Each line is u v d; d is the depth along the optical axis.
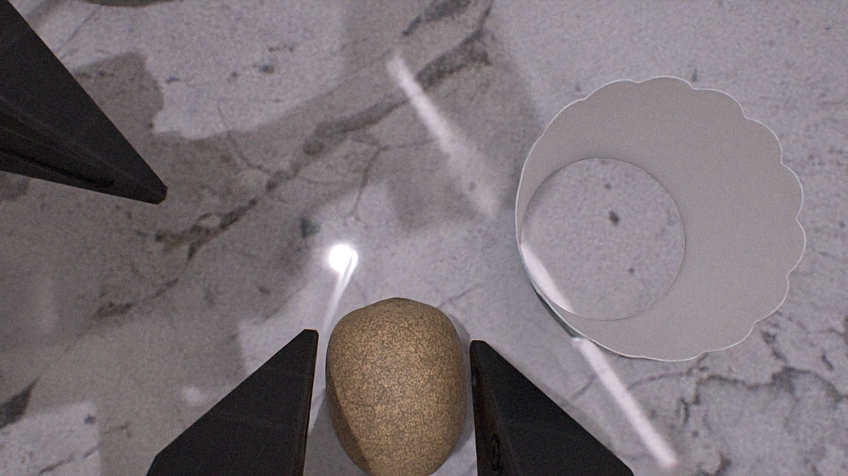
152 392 0.184
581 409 0.183
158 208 0.191
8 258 0.190
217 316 0.187
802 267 0.187
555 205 0.190
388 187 0.191
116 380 0.185
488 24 0.197
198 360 0.185
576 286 0.187
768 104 0.193
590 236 0.189
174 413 0.183
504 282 0.187
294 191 0.191
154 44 0.198
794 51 0.195
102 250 0.190
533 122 0.193
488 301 0.187
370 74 0.196
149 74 0.196
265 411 0.119
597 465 0.118
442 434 0.141
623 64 0.195
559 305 0.186
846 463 0.180
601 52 0.196
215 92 0.196
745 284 0.153
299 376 0.133
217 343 0.186
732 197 0.163
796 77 0.194
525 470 0.114
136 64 0.197
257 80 0.196
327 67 0.196
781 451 0.181
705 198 0.175
